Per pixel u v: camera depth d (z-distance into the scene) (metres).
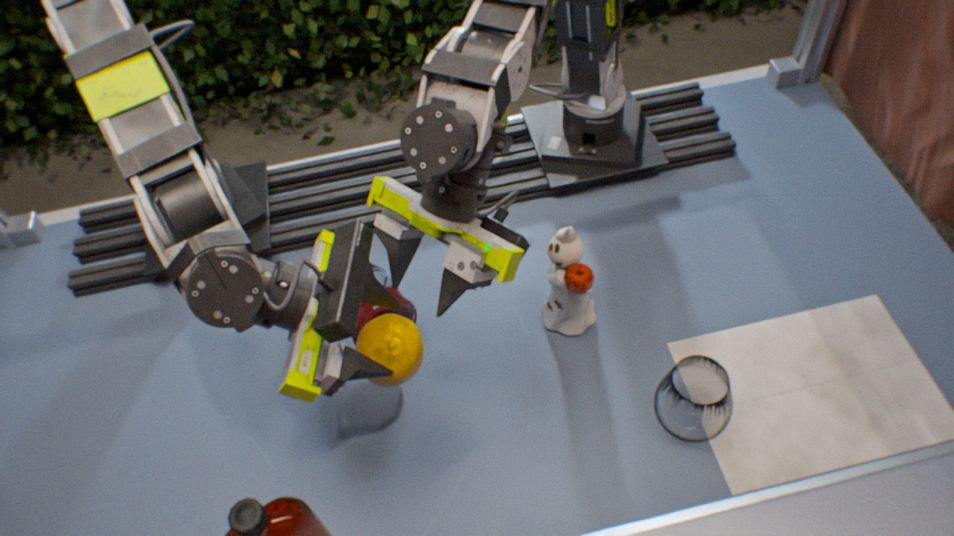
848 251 1.026
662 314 0.987
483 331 0.993
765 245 1.043
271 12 2.428
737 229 1.064
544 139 1.135
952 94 0.970
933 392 0.888
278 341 1.008
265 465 0.899
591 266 1.044
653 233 1.072
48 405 0.974
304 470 0.892
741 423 0.884
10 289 1.103
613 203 1.113
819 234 1.047
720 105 1.226
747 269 1.020
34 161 2.609
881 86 1.102
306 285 0.692
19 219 1.141
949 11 0.944
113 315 1.058
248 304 0.609
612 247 1.062
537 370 0.950
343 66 2.481
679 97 1.202
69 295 1.087
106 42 0.670
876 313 0.961
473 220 0.736
